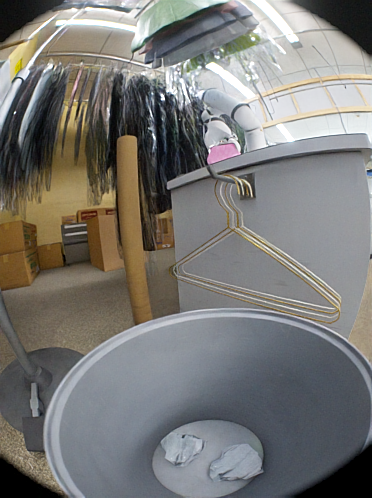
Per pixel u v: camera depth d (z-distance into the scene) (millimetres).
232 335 186
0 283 861
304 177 224
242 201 341
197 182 438
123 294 924
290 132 3161
